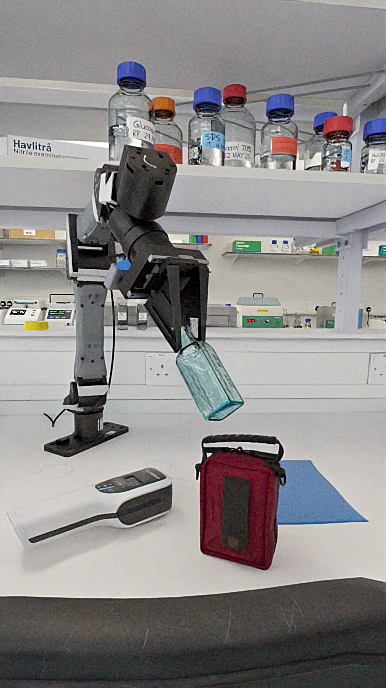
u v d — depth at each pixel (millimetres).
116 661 200
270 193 821
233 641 208
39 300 3584
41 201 935
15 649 205
